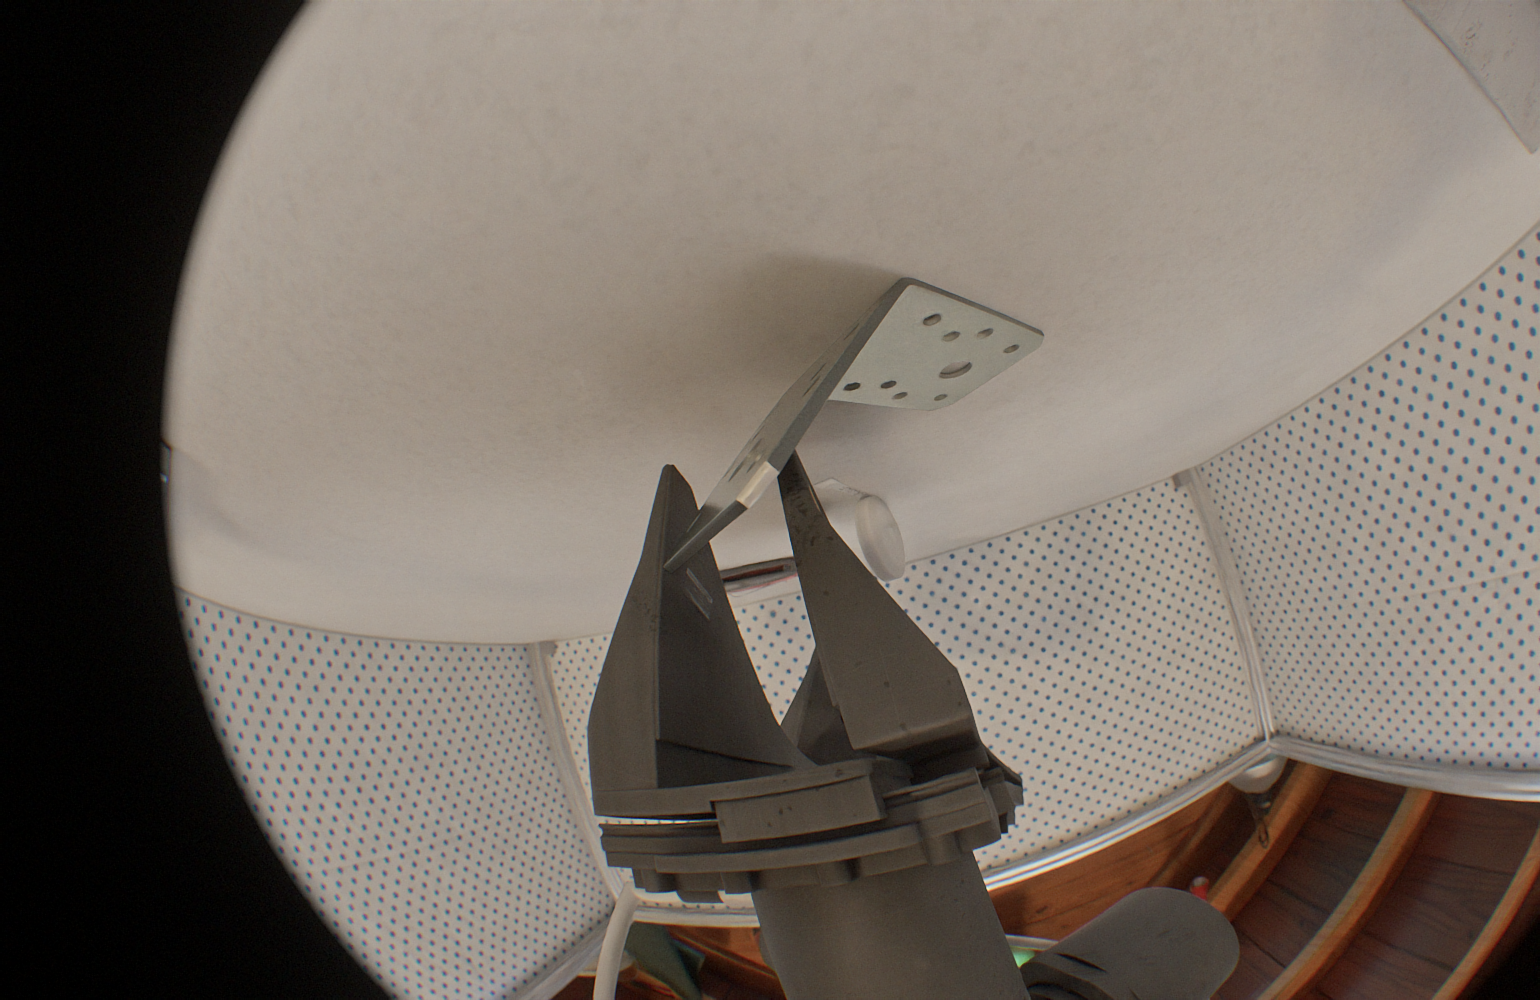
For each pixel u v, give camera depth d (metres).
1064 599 0.801
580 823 0.565
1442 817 0.389
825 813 0.060
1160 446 0.470
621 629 0.083
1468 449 0.293
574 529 0.193
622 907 0.068
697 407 0.133
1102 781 0.691
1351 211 0.115
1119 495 0.866
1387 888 0.375
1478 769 0.203
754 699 0.115
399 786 0.220
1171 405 0.310
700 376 0.119
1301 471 0.594
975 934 0.064
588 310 0.080
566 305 0.076
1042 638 0.778
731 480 0.084
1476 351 0.260
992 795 0.121
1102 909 1.036
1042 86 0.065
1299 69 0.059
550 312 0.075
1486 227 0.135
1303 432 0.575
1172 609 0.798
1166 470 0.739
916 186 0.082
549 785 0.549
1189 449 0.581
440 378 0.072
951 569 0.811
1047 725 0.727
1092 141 0.079
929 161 0.077
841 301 0.109
